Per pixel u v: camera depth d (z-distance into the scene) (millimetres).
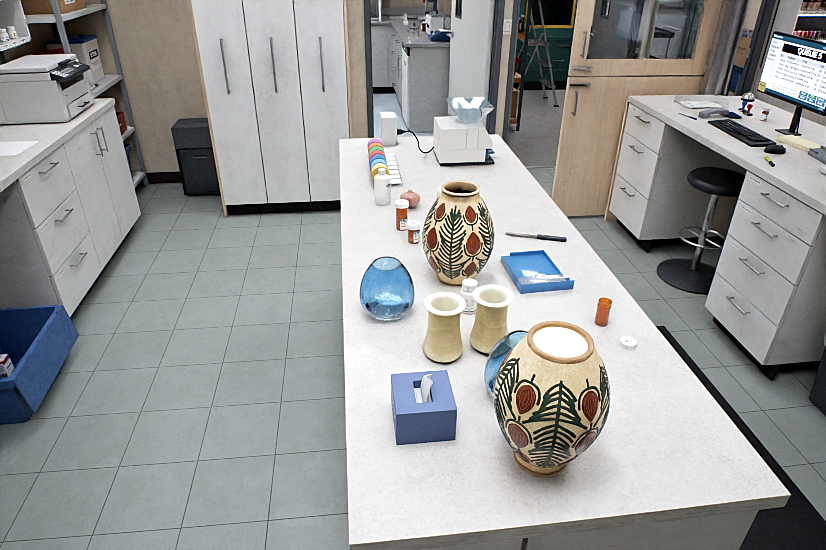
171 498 2098
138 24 4152
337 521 2024
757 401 2560
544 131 6128
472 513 1010
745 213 2682
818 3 4454
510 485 1062
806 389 2628
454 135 2467
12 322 2705
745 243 2694
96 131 3262
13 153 2671
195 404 2525
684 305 3236
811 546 1923
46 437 2344
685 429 1185
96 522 2004
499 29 4466
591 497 1039
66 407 2497
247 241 3877
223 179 4041
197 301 3238
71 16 3501
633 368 1354
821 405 2491
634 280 3470
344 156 2643
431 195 2251
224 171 4012
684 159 3457
